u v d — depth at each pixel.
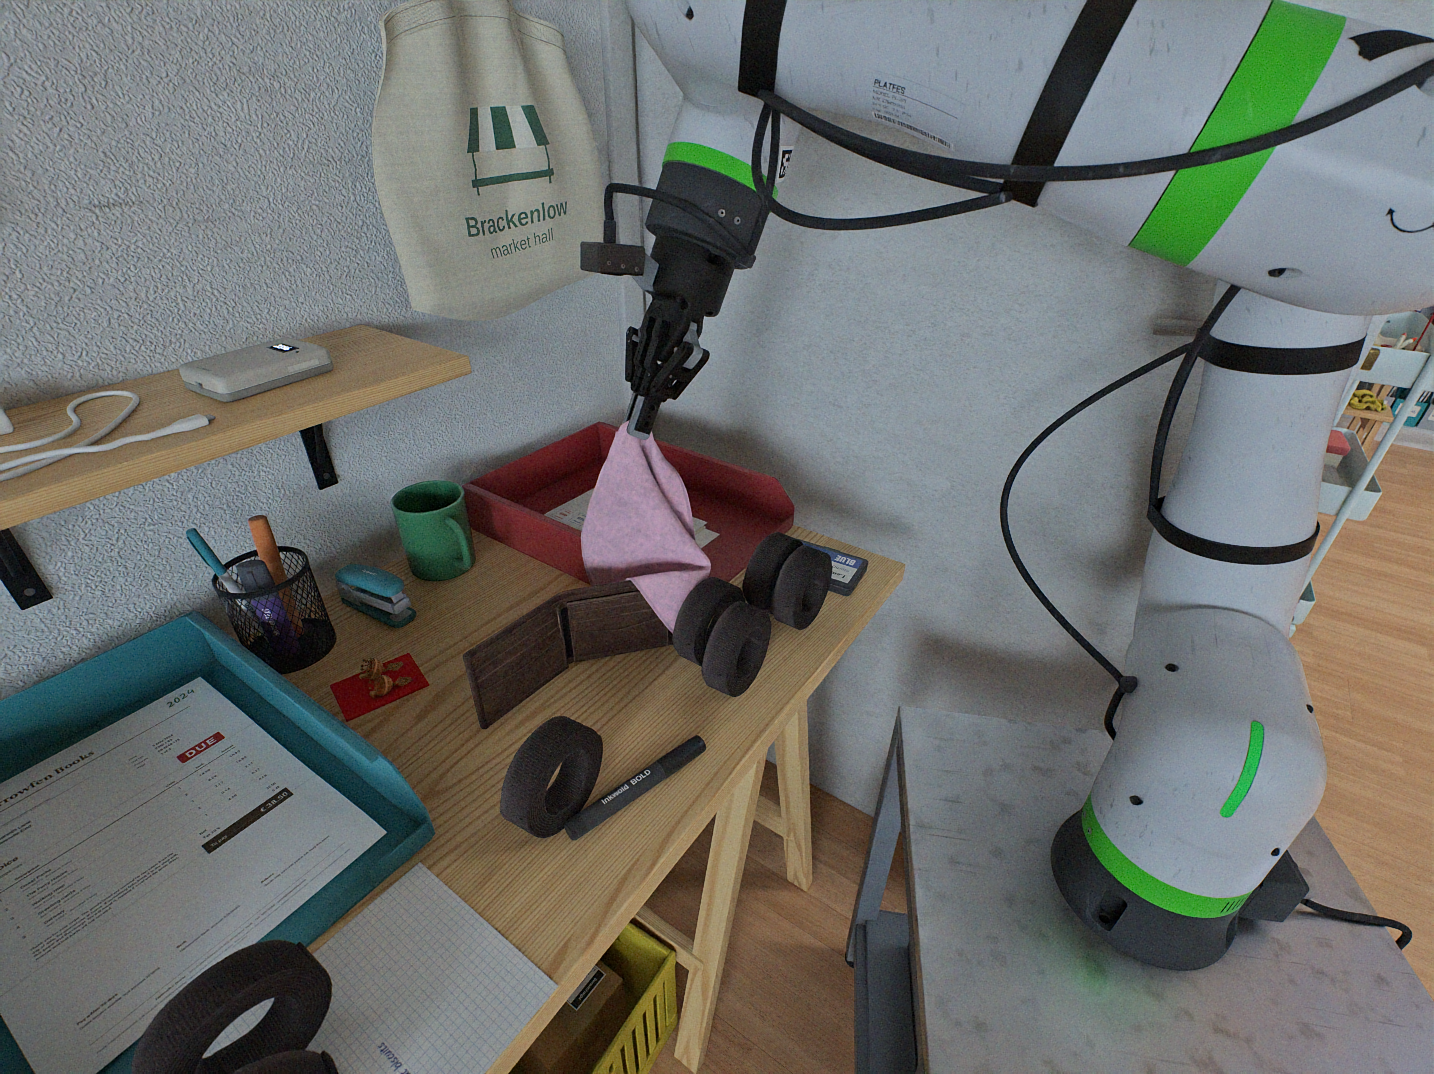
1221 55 0.336
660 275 0.597
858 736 1.297
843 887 1.264
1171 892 0.569
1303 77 0.326
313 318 0.716
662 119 0.966
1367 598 2.026
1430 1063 0.546
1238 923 0.637
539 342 0.975
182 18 0.560
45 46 0.504
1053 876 0.672
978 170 0.370
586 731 0.535
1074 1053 0.548
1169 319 0.692
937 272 0.850
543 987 0.451
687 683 0.684
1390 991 0.590
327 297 0.721
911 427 0.960
